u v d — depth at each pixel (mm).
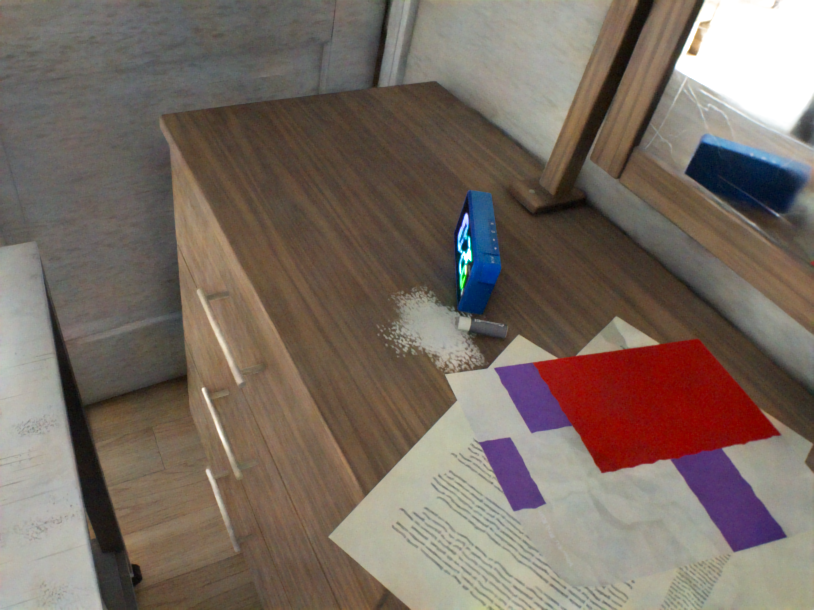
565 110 810
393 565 429
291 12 1053
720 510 472
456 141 876
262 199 738
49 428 463
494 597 416
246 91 1124
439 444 504
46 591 378
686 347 605
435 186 786
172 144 833
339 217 723
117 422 1505
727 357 600
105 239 1210
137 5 933
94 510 949
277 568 881
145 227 1234
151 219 1227
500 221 740
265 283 632
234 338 794
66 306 1282
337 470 536
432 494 471
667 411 543
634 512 468
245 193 745
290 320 596
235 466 822
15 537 401
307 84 1178
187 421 1522
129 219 1204
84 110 1013
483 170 823
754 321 633
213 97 1103
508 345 591
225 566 1270
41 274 586
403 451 499
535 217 752
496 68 913
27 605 371
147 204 1198
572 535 451
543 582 425
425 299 630
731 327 633
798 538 459
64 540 402
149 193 1183
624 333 614
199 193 747
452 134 890
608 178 771
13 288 568
